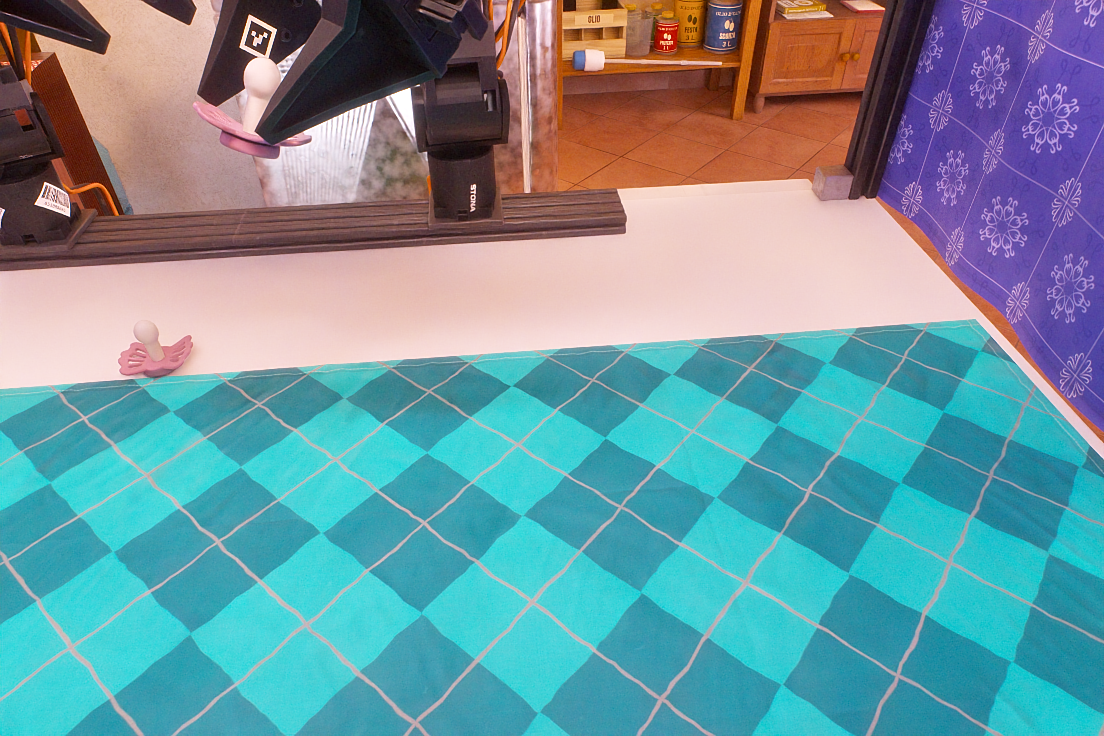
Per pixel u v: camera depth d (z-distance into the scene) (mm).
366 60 332
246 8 348
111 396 538
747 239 703
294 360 570
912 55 669
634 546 433
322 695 367
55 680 374
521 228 696
